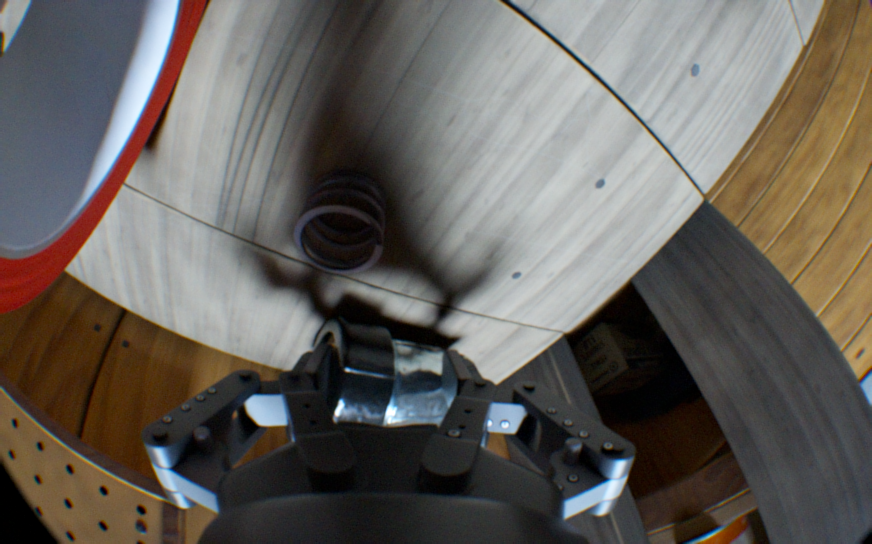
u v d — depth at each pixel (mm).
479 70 106
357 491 50
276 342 175
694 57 114
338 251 141
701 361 158
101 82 55
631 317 363
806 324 105
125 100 62
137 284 129
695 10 101
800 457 66
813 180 575
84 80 51
